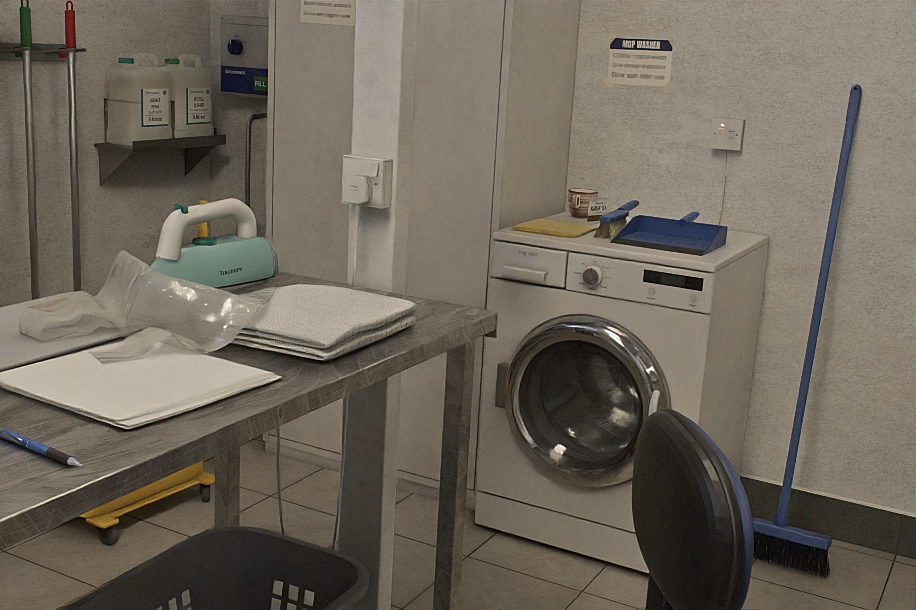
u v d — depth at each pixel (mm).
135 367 1368
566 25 3125
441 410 3148
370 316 1559
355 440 2070
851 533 3089
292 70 3183
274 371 1416
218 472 2102
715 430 2846
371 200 1909
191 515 3027
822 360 3047
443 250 3047
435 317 1737
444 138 2981
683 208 3160
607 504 2831
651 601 1374
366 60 1905
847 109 2870
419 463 3219
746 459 3206
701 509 1187
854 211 2934
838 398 3045
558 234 2828
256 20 3624
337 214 3199
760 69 2985
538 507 2938
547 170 3173
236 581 1982
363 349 1538
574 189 3181
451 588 1886
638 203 3038
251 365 1435
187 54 3673
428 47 2954
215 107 3927
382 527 2081
